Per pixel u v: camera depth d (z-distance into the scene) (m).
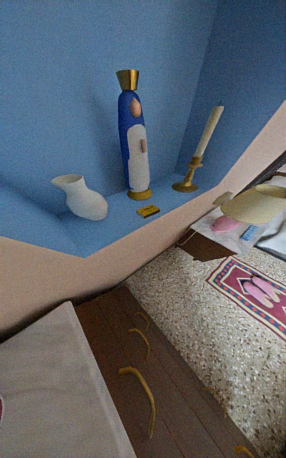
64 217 0.288
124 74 0.137
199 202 0.414
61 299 0.311
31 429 0.148
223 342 0.734
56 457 0.135
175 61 0.202
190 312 0.850
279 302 0.871
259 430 0.528
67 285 0.255
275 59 0.178
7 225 0.103
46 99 0.152
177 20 0.167
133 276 1.056
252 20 0.170
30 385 0.173
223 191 0.546
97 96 0.178
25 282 0.151
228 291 0.936
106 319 0.351
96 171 0.270
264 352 0.697
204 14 0.179
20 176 0.196
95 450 0.137
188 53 0.204
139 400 0.223
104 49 0.149
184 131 0.338
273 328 0.769
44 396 0.166
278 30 0.163
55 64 0.137
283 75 0.182
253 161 0.428
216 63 0.218
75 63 0.145
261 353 0.695
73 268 0.206
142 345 0.396
